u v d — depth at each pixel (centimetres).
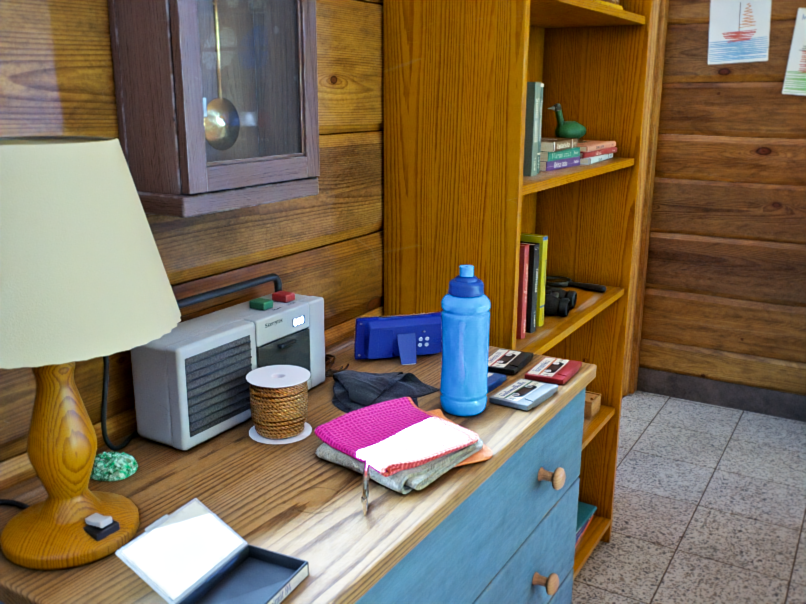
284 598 73.6
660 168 331.1
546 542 130.3
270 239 130.2
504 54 137.6
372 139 152.3
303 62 112.4
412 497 92.2
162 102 96.1
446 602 98.6
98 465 96.3
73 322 68.1
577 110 213.1
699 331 337.5
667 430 315.2
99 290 69.7
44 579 76.5
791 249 312.1
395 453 95.6
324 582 76.2
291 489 94.0
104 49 98.2
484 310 111.1
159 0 92.8
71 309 68.1
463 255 150.3
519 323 171.1
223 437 108.0
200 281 118.7
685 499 261.9
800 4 292.7
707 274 330.6
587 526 229.3
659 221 336.1
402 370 134.1
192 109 95.6
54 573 77.5
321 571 78.0
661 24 313.0
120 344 70.7
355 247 152.1
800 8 292.8
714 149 318.7
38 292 67.0
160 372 101.6
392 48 148.6
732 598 210.8
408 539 84.6
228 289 114.3
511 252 145.1
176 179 97.6
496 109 140.6
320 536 84.1
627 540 237.9
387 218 157.3
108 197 71.5
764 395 329.5
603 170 186.7
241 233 124.1
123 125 100.4
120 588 75.2
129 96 98.7
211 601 73.0
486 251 147.6
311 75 114.1
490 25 137.8
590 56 208.3
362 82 146.4
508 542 114.8
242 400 110.6
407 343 137.4
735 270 324.6
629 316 342.0
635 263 335.7
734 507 256.9
